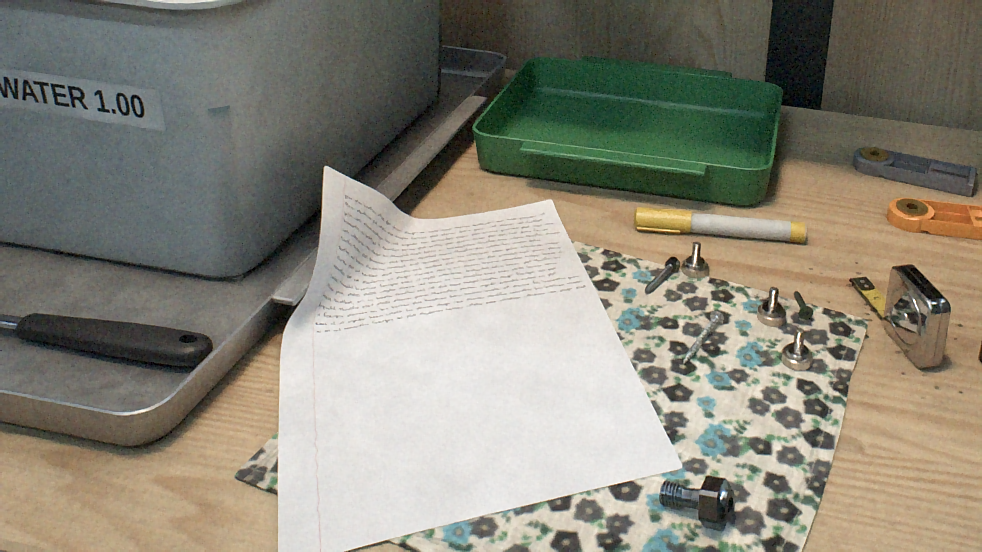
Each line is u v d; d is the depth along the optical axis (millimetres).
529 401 589
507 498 521
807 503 528
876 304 690
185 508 513
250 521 506
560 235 761
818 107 1030
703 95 981
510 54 1096
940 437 580
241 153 657
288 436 557
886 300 665
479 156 851
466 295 684
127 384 590
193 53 615
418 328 649
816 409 594
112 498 518
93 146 662
